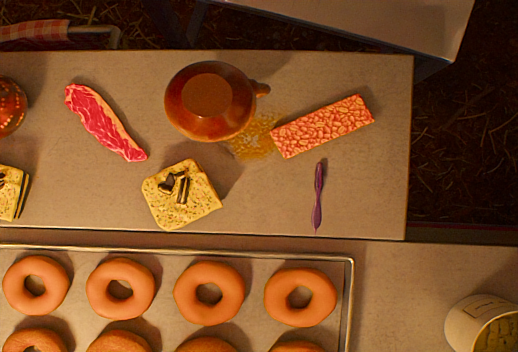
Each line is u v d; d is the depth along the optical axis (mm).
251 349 897
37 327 923
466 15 859
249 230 878
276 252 858
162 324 909
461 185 1691
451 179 1693
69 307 924
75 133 892
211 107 716
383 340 873
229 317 874
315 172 848
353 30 886
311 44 1695
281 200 867
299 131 836
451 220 1708
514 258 833
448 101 1665
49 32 916
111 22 1761
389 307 866
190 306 875
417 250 850
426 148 1691
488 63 1635
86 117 878
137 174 889
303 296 876
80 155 896
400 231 850
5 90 829
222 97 712
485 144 1667
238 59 848
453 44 868
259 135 859
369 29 882
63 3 1771
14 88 840
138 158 876
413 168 1704
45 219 915
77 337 929
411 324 865
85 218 907
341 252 865
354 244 861
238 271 884
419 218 1720
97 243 910
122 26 1758
